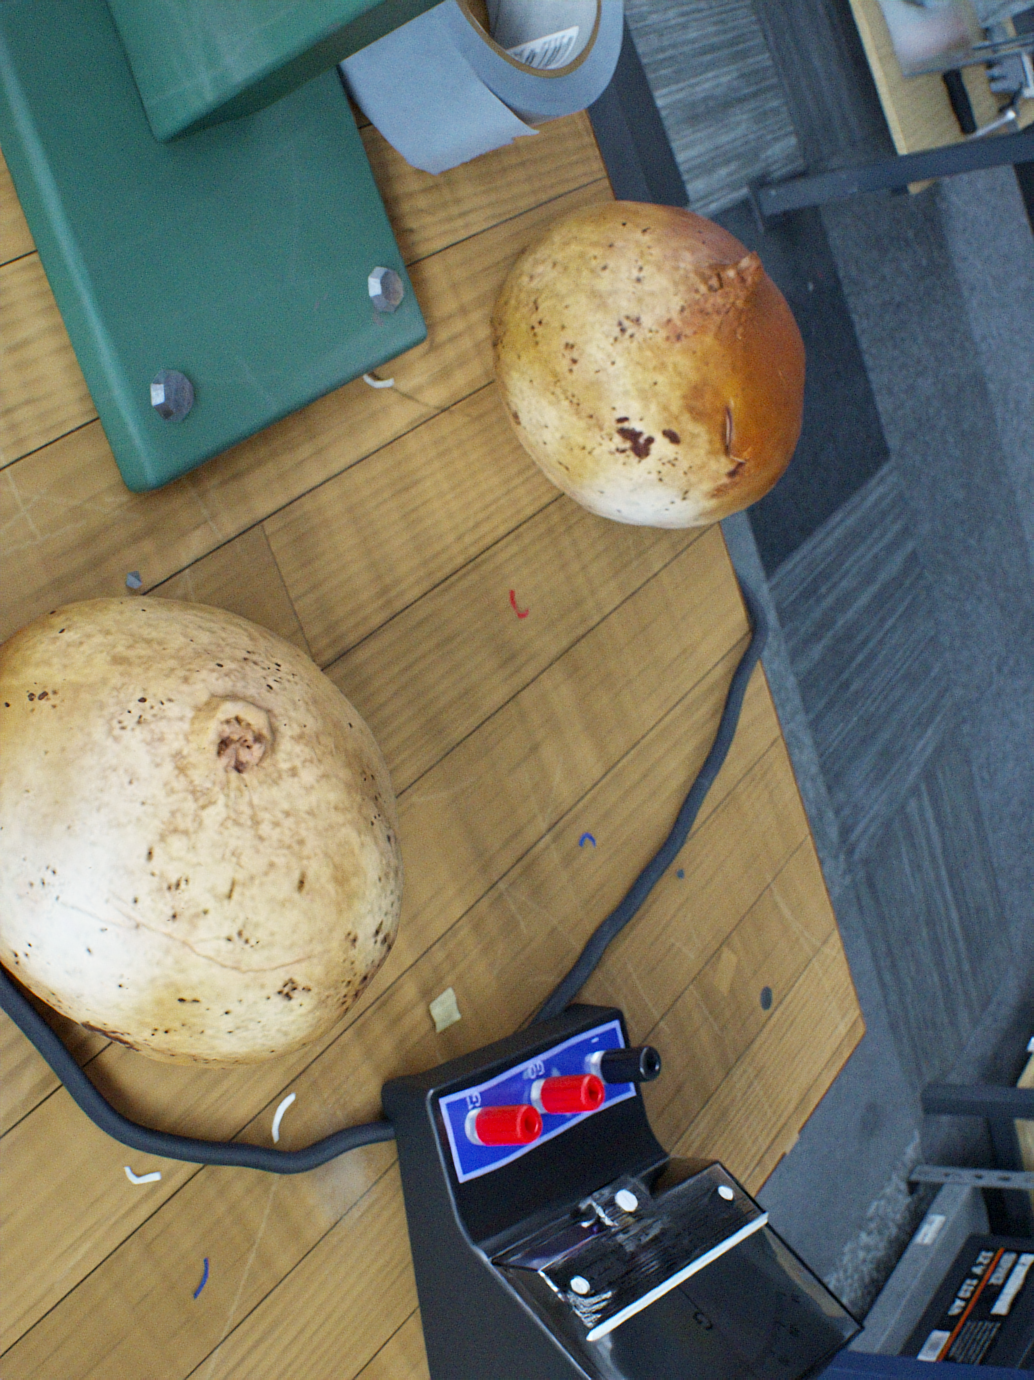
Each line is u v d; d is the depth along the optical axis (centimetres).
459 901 50.9
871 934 262.4
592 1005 54.1
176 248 41.5
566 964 54.9
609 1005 56.7
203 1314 41.7
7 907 32.1
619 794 57.7
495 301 53.9
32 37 37.8
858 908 259.2
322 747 34.8
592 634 57.0
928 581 286.1
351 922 34.2
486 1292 45.7
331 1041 46.3
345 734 36.1
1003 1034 304.9
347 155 46.7
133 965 31.8
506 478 53.8
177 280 41.5
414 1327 48.1
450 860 50.7
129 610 35.0
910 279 289.7
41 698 32.7
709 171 237.0
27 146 38.0
